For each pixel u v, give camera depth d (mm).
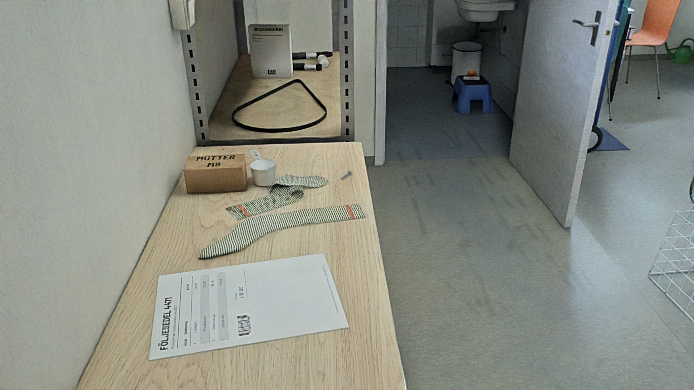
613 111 4457
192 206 1217
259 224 1142
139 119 1088
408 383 2012
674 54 5616
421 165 3624
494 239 2839
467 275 2575
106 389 768
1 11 634
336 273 994
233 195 1260
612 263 2643
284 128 1607
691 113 4389
